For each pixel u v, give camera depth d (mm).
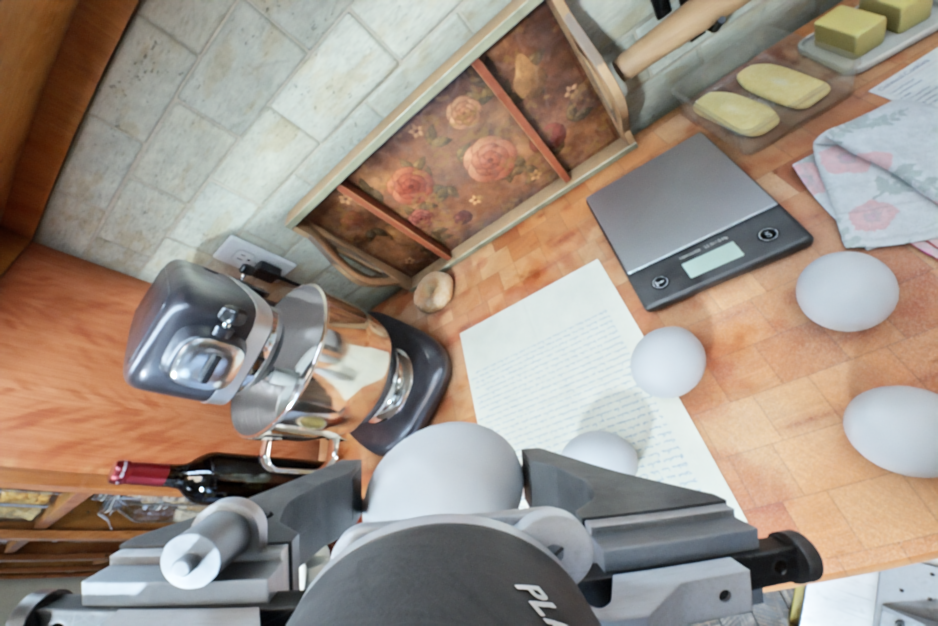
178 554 68
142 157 444
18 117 341
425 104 442
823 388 280
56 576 1645
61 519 733
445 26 389
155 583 70
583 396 403
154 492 481
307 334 577
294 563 85
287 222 520
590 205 488
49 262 514
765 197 350
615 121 478
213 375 315
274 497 114
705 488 299
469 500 133
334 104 435
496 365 497
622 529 88
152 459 492
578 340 437
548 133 502
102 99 381
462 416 496
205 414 580
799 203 349
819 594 488
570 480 129
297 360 576
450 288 611
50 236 507
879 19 334
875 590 455
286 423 388
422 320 643
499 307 542
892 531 222
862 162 305
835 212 317
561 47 412
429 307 614
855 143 302
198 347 303
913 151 275
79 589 1707
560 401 417
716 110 441
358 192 517
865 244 296
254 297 410
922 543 210
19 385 421
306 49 385
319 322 573
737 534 82
